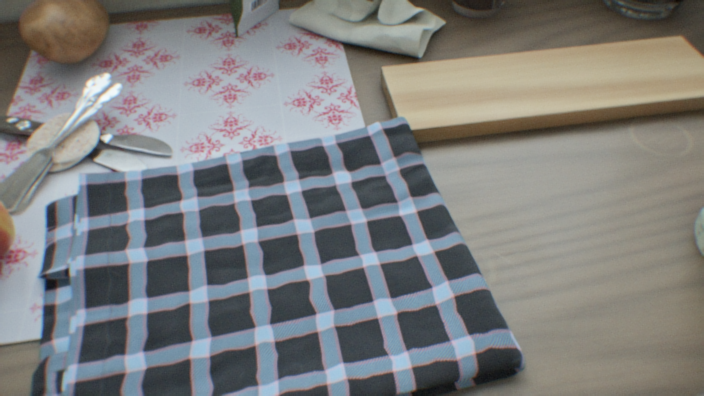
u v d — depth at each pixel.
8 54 0.592
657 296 0.389
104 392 0.337
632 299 0.388
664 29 0.616
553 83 0.523
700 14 0.636
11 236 0.399
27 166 0.456
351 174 0.455
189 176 0.453
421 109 0.499
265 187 0.446
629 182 0.462
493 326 0.354
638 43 0.567
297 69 0.567
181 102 0.533
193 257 0.403
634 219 0.436
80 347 0.358
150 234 0.415
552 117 0.499
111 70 0.568
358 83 0.555
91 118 0.518
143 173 0.451
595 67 0.540
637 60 0.547
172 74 0.563
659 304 0.385
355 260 0.402
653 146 0.491
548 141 0.496
